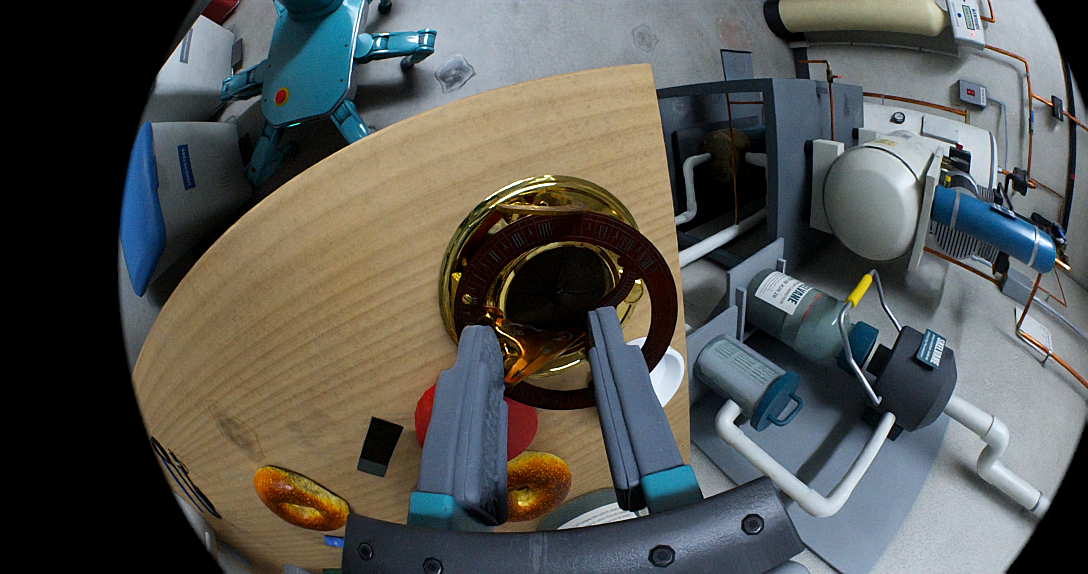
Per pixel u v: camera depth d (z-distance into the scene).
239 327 0.085
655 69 1.108
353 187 0.116
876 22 0.779
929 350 0.315
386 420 0.162
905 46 0.816
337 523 0.129
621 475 0.062
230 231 0.073
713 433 0.539
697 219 1.447
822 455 0.420
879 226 0.529
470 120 0.138
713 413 0.579
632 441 0.068
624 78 0.171
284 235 0.099
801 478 0.399
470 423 0.073
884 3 0.657
